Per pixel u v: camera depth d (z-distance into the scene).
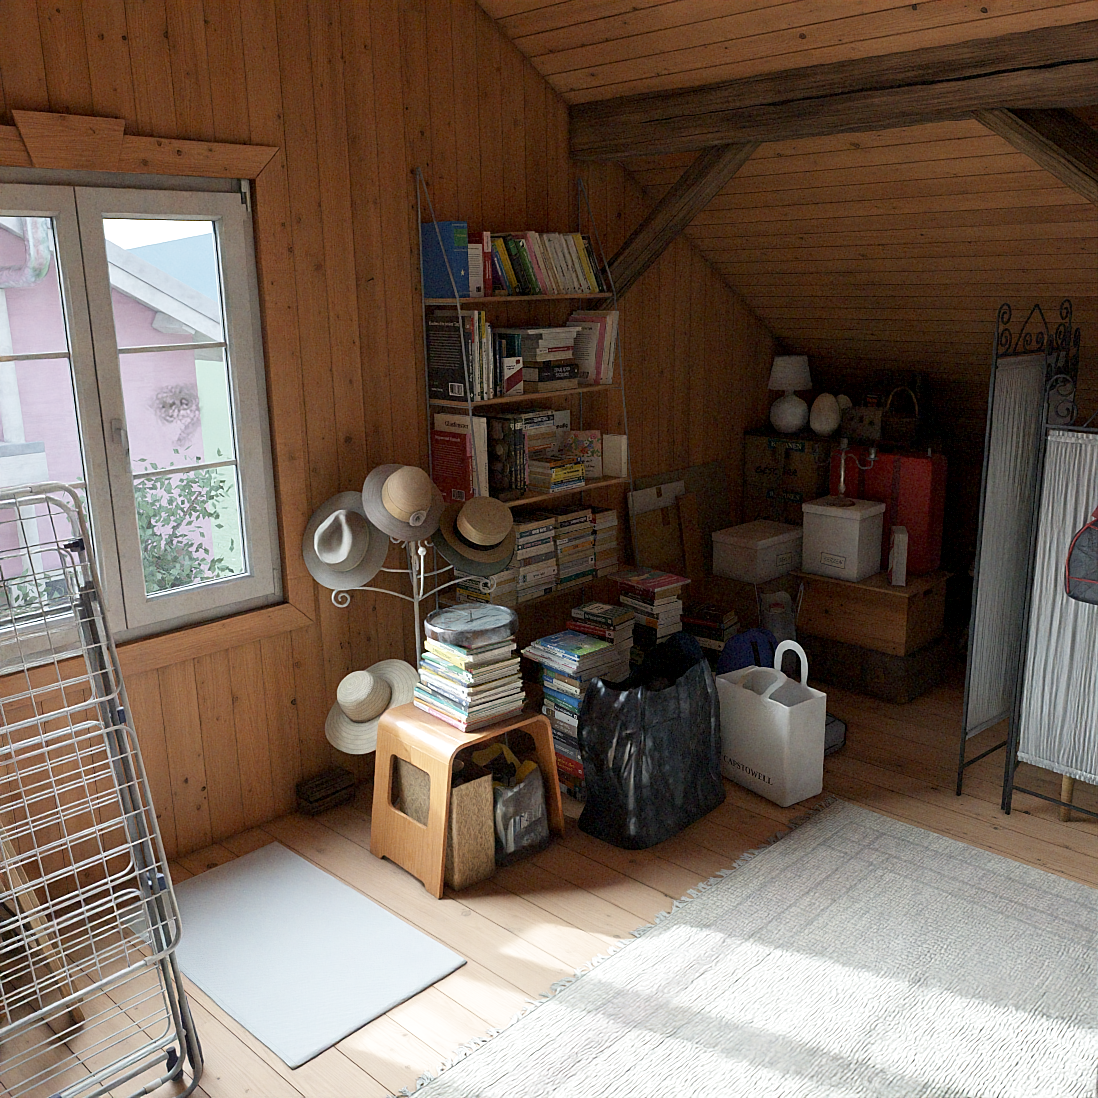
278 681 3.493
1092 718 3.245
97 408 2.929
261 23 3.094
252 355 3.240
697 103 3.636
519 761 3.953
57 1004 2.156
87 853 3.112
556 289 3.905
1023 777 3.755
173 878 3.221
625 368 4.494
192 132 2.998
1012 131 3.055
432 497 3.486
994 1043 2.464
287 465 3.368
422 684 3.290
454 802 3.052
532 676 4.331
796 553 4.771
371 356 3.555
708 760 3.605
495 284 3.786
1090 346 4.297
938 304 4.414
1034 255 3.847
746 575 4.632
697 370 4.854
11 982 2.754
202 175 3.020
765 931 2.898
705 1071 2.395
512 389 3.782
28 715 2.925
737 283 4.884
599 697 3.342
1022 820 3.465
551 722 3.693
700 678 3.494
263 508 3.351
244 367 3.227
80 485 2.953
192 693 3.275
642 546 4.631
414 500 3.338
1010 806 3.498
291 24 3.161
